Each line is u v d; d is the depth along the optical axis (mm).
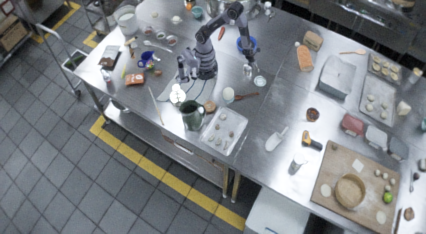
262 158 1682
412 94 1917
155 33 2262
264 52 2164
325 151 1662
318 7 3081
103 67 2135
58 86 3103
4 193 2363
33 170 2510
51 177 2471
